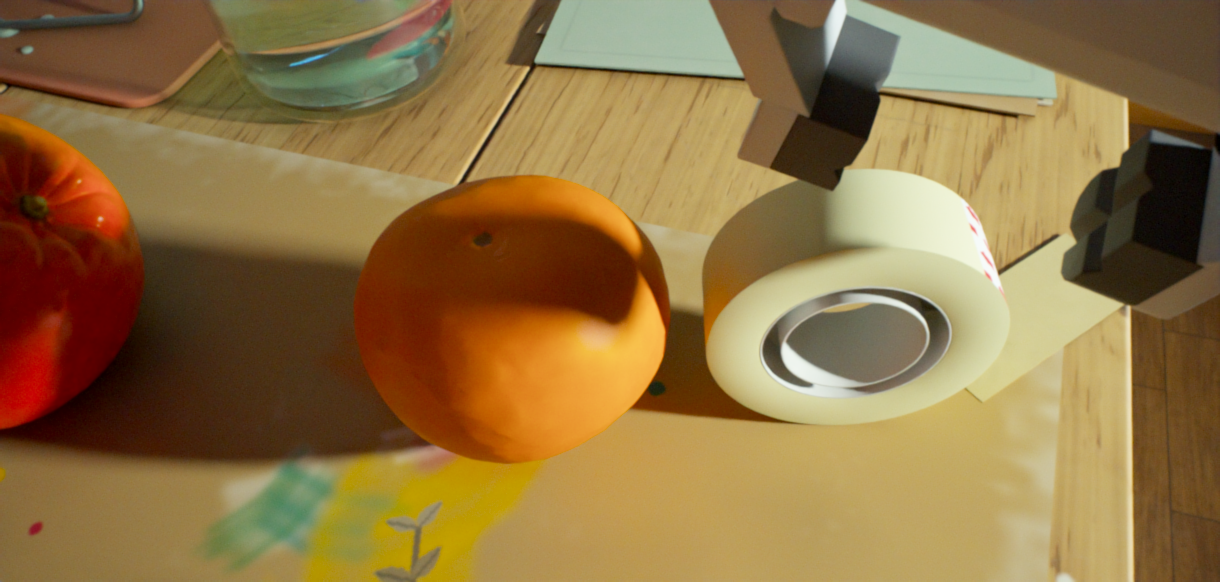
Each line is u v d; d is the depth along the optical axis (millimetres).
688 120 262
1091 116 250
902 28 277
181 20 312
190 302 232
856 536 178
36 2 328
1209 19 73
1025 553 173
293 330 223
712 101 267
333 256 238
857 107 119
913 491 183
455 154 261
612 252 163
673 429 197
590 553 180
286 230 246
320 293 230
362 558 184
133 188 262
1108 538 175
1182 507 957
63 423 211
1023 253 221
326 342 220
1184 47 76
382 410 206
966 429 191
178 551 188
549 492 190
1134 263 120
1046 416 192
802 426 195
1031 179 236
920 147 247
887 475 186
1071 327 205
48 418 212
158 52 301
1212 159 120
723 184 244
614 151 256
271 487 196
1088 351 202
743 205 239
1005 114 253
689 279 223
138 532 192
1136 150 124
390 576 181
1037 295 212
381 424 204
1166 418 1025
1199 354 1074
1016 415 192
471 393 156
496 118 271
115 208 202
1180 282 119
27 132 196
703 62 274
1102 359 200
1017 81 257
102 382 218
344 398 209
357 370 214
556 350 155
